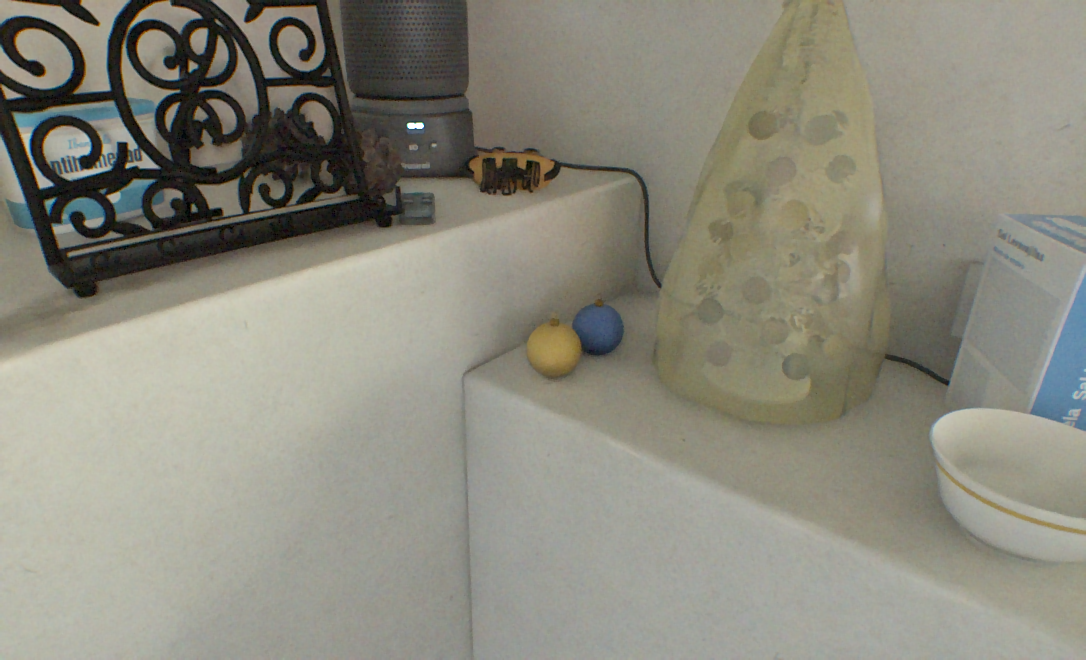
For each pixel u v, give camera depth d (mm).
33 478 438
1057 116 616
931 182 698
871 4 681
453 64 855
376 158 736
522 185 802
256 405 555
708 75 818
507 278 755
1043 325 526
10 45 490
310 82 651
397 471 707
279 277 544
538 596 775
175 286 523
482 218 709
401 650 800
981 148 659
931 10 650
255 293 527
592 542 684
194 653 575
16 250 606
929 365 758
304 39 1020
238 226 609
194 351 501
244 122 611
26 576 452
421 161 870
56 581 468
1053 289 517
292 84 640
